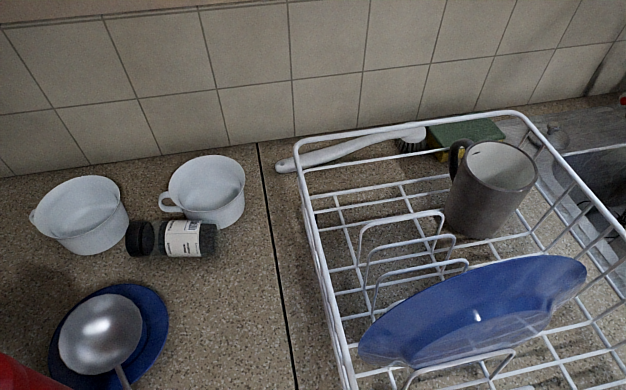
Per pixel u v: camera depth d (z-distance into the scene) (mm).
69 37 444
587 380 397
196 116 562
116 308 418
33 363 408
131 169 587
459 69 596
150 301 436
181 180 516
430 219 527
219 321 436
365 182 570
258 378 398
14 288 462
